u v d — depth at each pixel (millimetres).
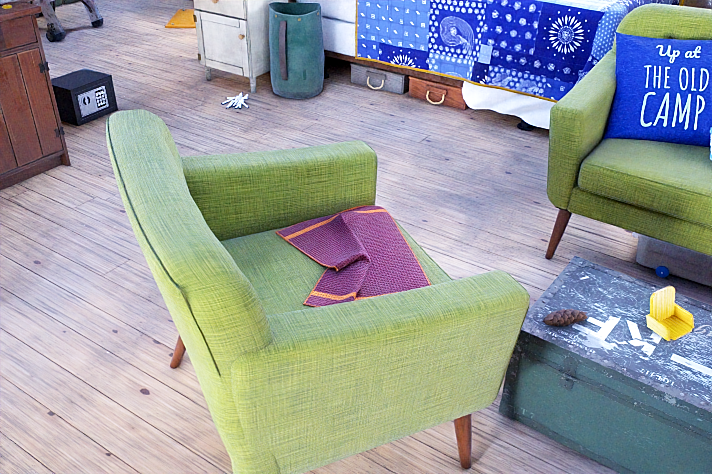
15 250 2589
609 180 2263
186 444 1815
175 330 2208
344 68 4446
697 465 1596
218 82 4189
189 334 1135
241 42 3867
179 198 1250
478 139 3518
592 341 1712
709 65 2350
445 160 3303
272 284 1662
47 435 1834
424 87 3943
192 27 5199
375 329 1260
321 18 4049
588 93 2361
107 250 2598
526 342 1752
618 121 2425
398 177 3144
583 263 2001
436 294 1370
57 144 3106
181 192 1280
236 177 1795
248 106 3843
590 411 1723
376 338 1257
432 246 2652
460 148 3422
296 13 3967
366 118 3735
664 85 2362
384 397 1378
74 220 2781
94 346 2137
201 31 4010
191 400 1952
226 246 1805
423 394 1434
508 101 3570
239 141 3457
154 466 1753
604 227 2791
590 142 2369
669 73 2371
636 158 2291
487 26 3433
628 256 2611
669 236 2254
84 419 1884
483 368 1472
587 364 1663
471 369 1453
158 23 5299
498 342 1433
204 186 1766
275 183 1851
